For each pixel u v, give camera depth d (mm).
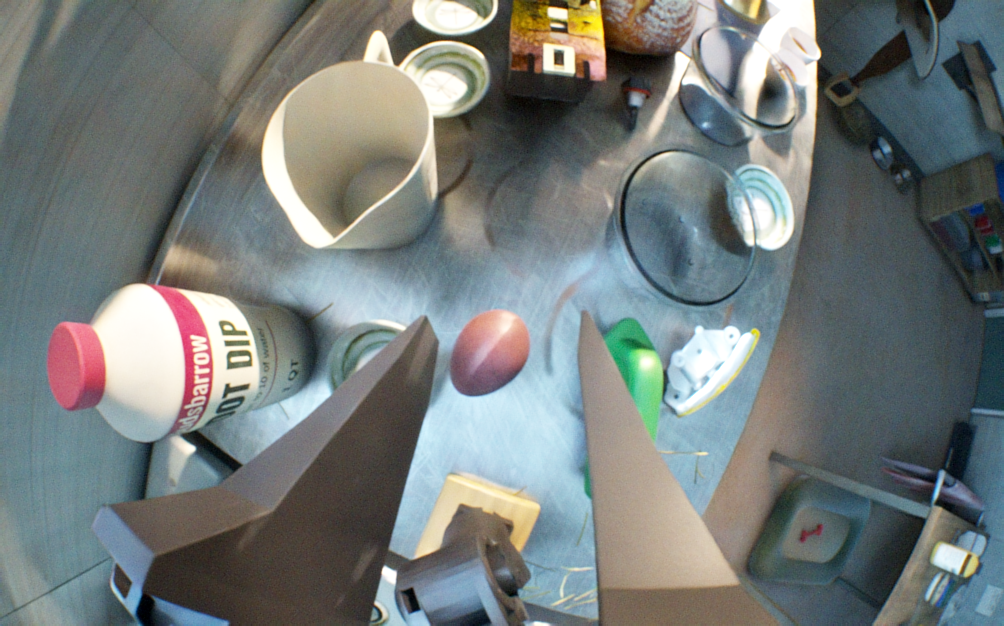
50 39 78
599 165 359
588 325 76
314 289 337
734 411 345
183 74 203
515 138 357
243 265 335
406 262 343
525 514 315
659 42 330
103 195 180
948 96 820
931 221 1307
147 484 308
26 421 136
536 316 344
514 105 361
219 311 204
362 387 73
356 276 340
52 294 155
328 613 57
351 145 305
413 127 281
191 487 312
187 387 156
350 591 64
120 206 201
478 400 336
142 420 137
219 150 265
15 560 91
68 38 91
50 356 100
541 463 333
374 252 342
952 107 842
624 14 310
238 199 320
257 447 321
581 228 353
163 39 166
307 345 315
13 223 105
